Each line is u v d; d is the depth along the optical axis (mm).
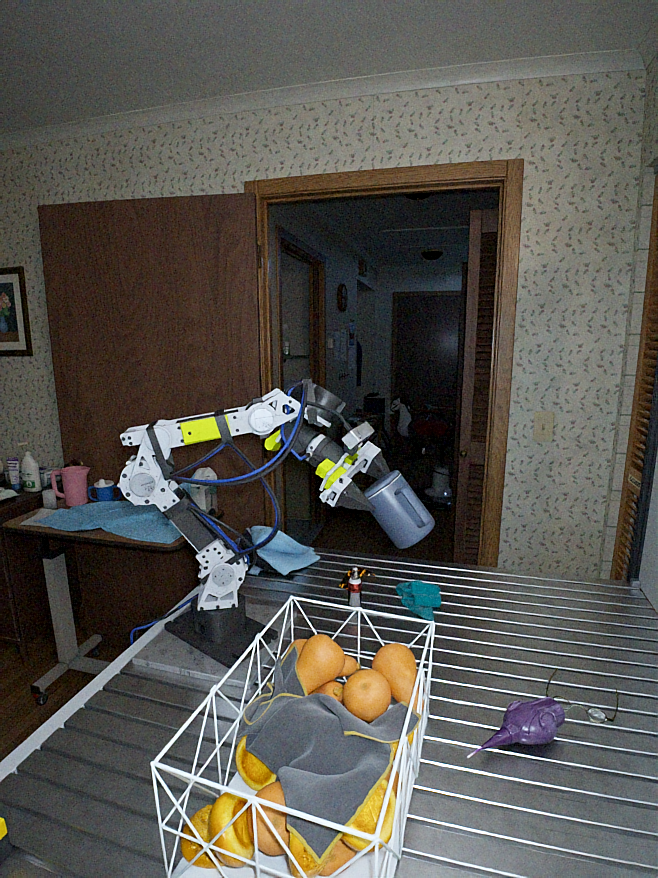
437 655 906
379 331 6114
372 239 4352
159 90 1718
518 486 1840
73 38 1389
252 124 1811
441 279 5804
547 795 610
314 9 1292
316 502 3871
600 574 1786
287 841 489
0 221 2171
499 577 1210
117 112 1877
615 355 1667
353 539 3602
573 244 1630
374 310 5979
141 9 1274
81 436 2065
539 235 1651
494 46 1456
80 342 1978
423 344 6014
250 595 1130
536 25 1345
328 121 1743
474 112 1621
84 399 2028
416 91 1652
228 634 920
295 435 810
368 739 568
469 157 1655
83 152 2002
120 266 1896
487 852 539
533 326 1715
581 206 1601
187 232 1842
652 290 1503
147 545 1581
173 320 1919
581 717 743
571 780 631
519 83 1570
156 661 868
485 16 1313
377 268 5910
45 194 2086
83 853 534
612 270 1617
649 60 1431
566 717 744
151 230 1855
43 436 2351
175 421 884
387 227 3893
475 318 1984
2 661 2172
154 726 741
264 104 1776
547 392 1748
